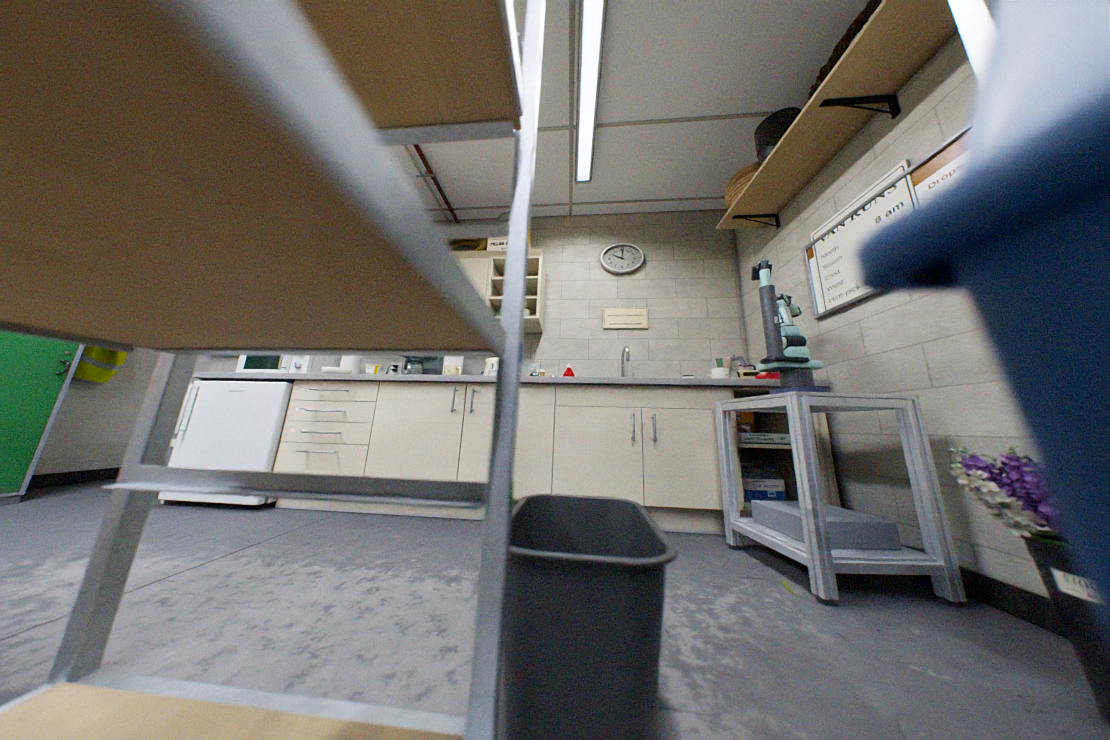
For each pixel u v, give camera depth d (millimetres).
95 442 2109
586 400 1522
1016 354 99
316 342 394
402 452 1549
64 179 130
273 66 84
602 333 2200
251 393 1662
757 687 561
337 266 198
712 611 793
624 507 717
